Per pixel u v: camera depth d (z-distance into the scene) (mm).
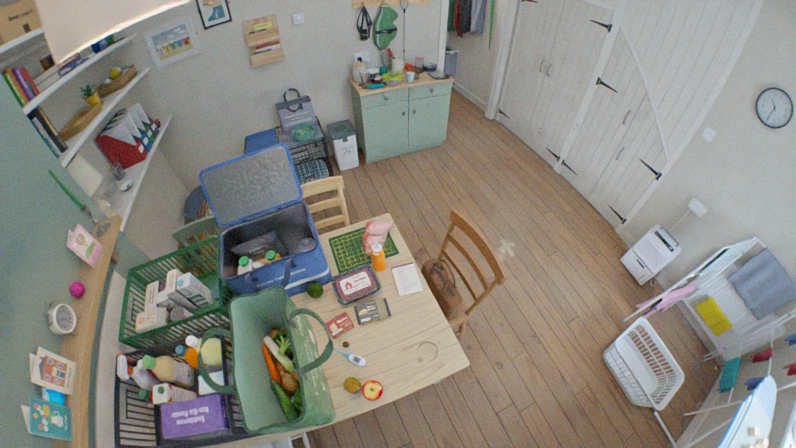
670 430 1164
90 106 940
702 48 1068
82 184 816
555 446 1254
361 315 1063
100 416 498
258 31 1754
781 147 780
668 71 1374
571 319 1799
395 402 1481
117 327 772
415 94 2442
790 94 625
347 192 2620
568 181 2763
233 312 766
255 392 695
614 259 2128
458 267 1394
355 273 1182
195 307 1043
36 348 366
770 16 545
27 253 423
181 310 943
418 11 2172
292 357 952
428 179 2746
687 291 1443
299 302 1123
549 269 2081
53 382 344
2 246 323
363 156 2987
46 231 524
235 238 1082
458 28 3425
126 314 862
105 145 1175
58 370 377
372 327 1064
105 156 1230
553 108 2606
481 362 1637
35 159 489
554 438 1287
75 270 638
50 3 85
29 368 314
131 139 1305
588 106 2192
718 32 911
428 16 2242
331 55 2197
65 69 662
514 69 2898
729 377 1016
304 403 589
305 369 636
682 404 1260
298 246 1302
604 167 2264
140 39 1317
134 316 911
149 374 720
